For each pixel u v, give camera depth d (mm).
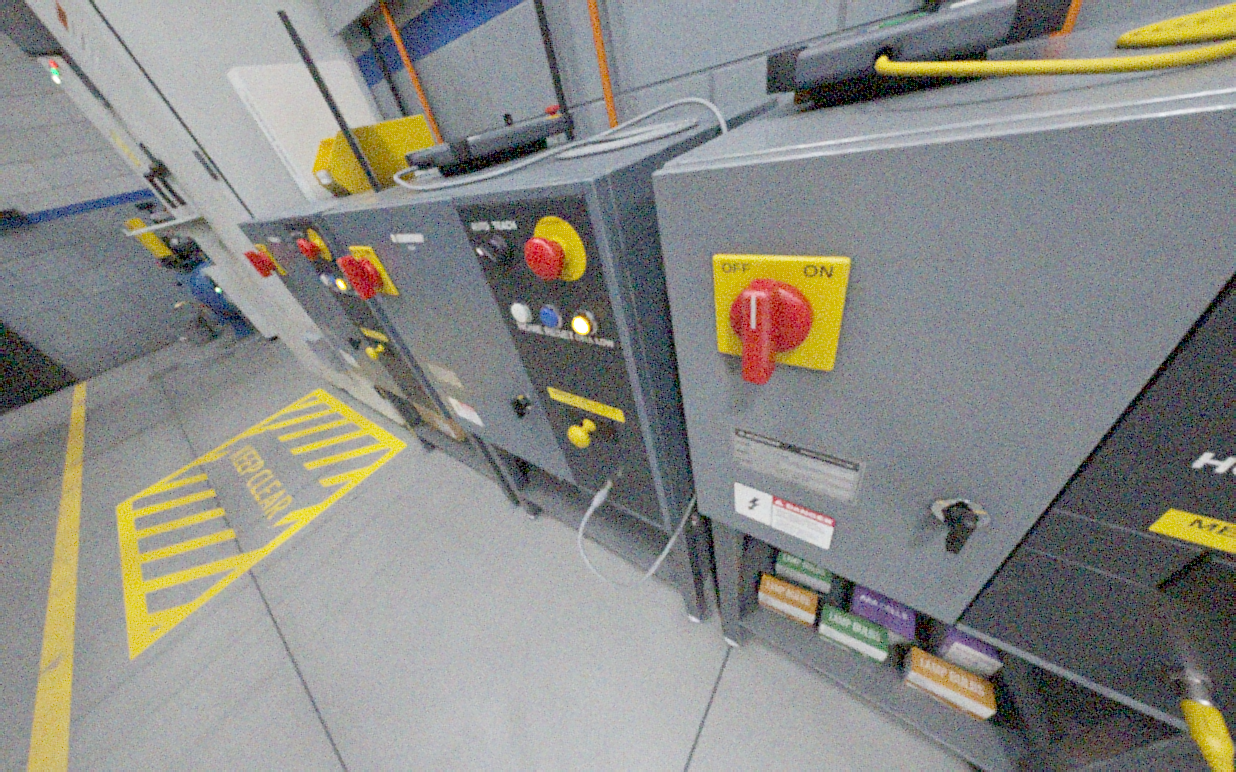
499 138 629
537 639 893
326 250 709
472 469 1403
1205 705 230
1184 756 323
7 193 2900
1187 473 187
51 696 1032
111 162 3244
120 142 1395
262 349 3016
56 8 886
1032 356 194
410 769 751
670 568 824
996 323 195
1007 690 573
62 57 1104
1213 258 145
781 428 322
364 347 985
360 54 1148
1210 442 175
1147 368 173
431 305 586
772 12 577
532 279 399
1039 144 152
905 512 300
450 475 1402
